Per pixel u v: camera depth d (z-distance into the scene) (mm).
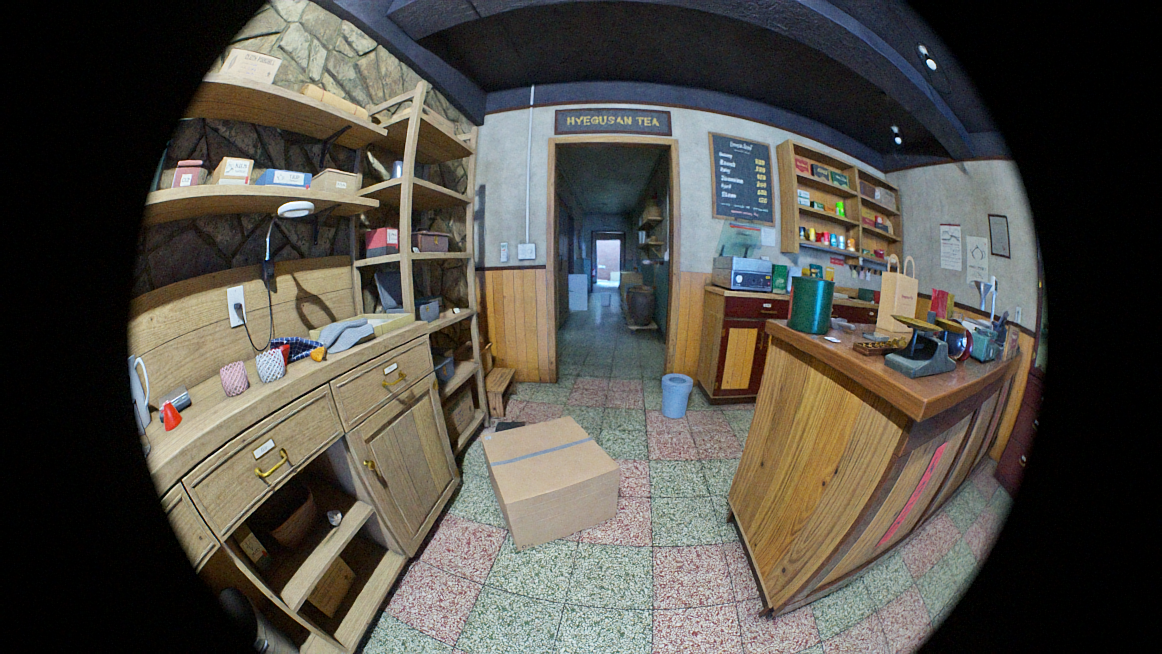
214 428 154
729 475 1299
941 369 284
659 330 4245
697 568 784
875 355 447
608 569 825
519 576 775
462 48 1220
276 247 566
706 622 541
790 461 655
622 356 3273
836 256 2056
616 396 2296
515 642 496
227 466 162
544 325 2413
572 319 5301
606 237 12871
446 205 1430
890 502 324
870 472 337
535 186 2149
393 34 651
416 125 826
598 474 992
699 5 680
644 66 1610
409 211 924
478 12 744
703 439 1655
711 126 1902
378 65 738
